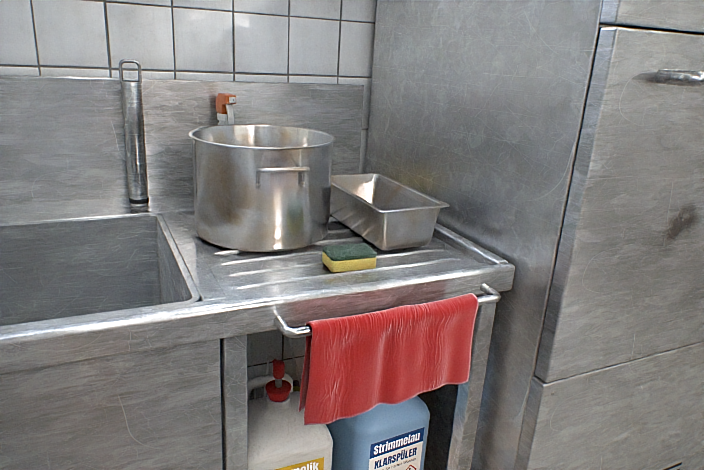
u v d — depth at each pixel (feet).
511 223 3.752
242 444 3.273
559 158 3.321
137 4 4.407
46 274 4.173
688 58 3.208
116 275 4.399
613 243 3.449
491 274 3.587
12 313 4.158
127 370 2.836
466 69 4.035
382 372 3.191
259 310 2.941
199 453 3.183
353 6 5.153
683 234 3.732
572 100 3.195
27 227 4.016
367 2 5.199
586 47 3.075
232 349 3.040
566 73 3.216
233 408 3.165
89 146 4.512
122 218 4.279
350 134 5.477
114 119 4.528
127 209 4.444
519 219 3.679
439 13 4.269
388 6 4.941
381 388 3.219
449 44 4.191
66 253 4.186
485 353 3.923
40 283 4.175
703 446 4.866
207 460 3.222
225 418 3.171
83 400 2.787
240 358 3.080
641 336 3.904
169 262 3.863
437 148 4.456
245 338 3.053
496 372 4.040
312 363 2.942
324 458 4.020
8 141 4.260
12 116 4.220
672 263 3.784
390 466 4.350
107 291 4.408
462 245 4.027
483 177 3.973
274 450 3.860
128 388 2.870
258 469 3.812
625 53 2.986
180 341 2.803
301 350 6.143
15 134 4.265
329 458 4.061
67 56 4.311
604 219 3.342
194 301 3.001
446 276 3.437
